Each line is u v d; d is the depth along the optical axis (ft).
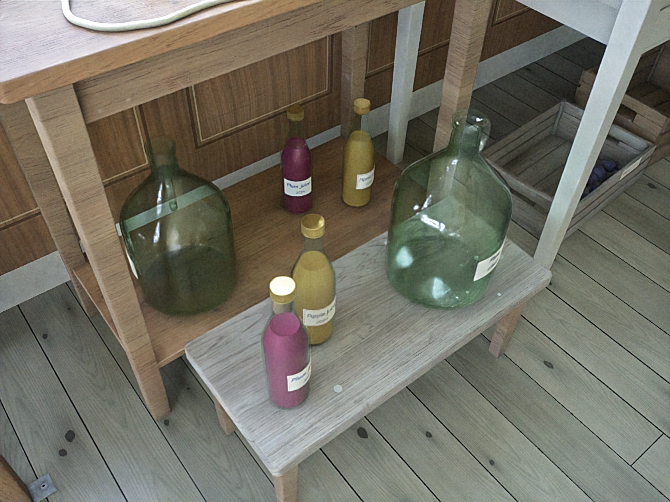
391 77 5.772
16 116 3.349
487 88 6.774
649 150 5.452
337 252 4.365
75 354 4.369
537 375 4.340
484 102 6.591
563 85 6.849
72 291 4.748
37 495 3.689
